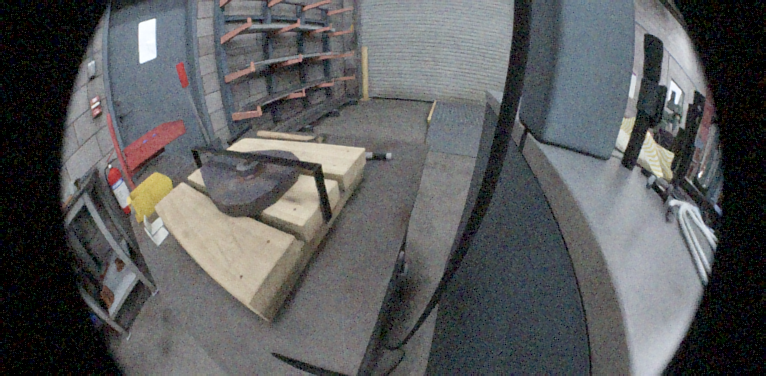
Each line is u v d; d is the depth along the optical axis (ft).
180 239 0.643
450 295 1.703
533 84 0.600
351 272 0.911
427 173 5.450
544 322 0.313
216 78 4.562
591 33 0.306
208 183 0.924
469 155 6.339
